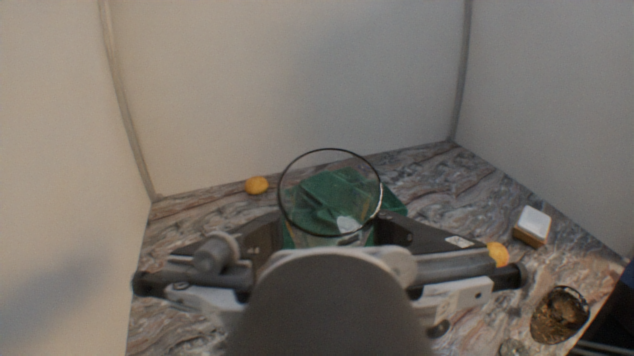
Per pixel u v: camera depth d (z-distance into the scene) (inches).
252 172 33.32
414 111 37.44
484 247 4.10
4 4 6.77
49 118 10.99
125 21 19.27
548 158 25.86
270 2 23.83
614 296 39.07
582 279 16.50
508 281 3.68
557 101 22.98
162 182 29.38
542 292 16.50
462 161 36.46
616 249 17.97
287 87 29.47
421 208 27.61
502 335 14.26
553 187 25.71
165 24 21.14
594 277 16.32
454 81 37.27
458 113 39.85
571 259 18.71
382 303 2.11
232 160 31.54
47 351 7.15
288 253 3.42
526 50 24.99
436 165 35.52
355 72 31.32
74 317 9.88
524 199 27.77
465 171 33.98
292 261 2.99
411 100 36.27
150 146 26.75
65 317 9.18
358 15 27.58
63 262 10.45
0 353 4.99
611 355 28.85
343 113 33.67
